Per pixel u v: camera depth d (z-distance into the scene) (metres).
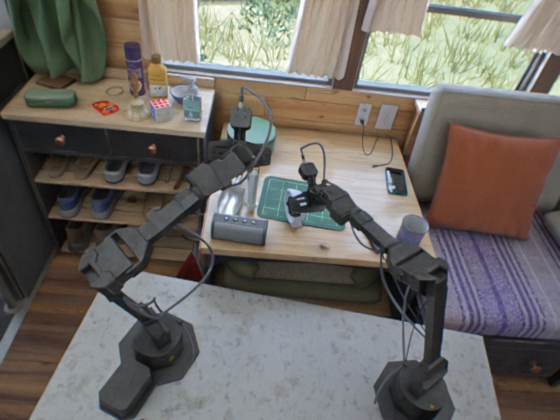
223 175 0.874
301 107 1.731
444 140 1.574
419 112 1.638
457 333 1.292
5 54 1.495
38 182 1.648
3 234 1.525
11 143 1.529
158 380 1.082
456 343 1.267
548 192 1.706
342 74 1.600
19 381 1.510
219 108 1.738
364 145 1.765
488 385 1.181
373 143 1.783
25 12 1.432
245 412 1.058
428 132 1.570
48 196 1.741
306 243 1.335
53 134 1.464
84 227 1.887
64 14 1.351
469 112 1.514
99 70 1.577
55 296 1.771
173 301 1.264
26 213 1.675
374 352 1.216
